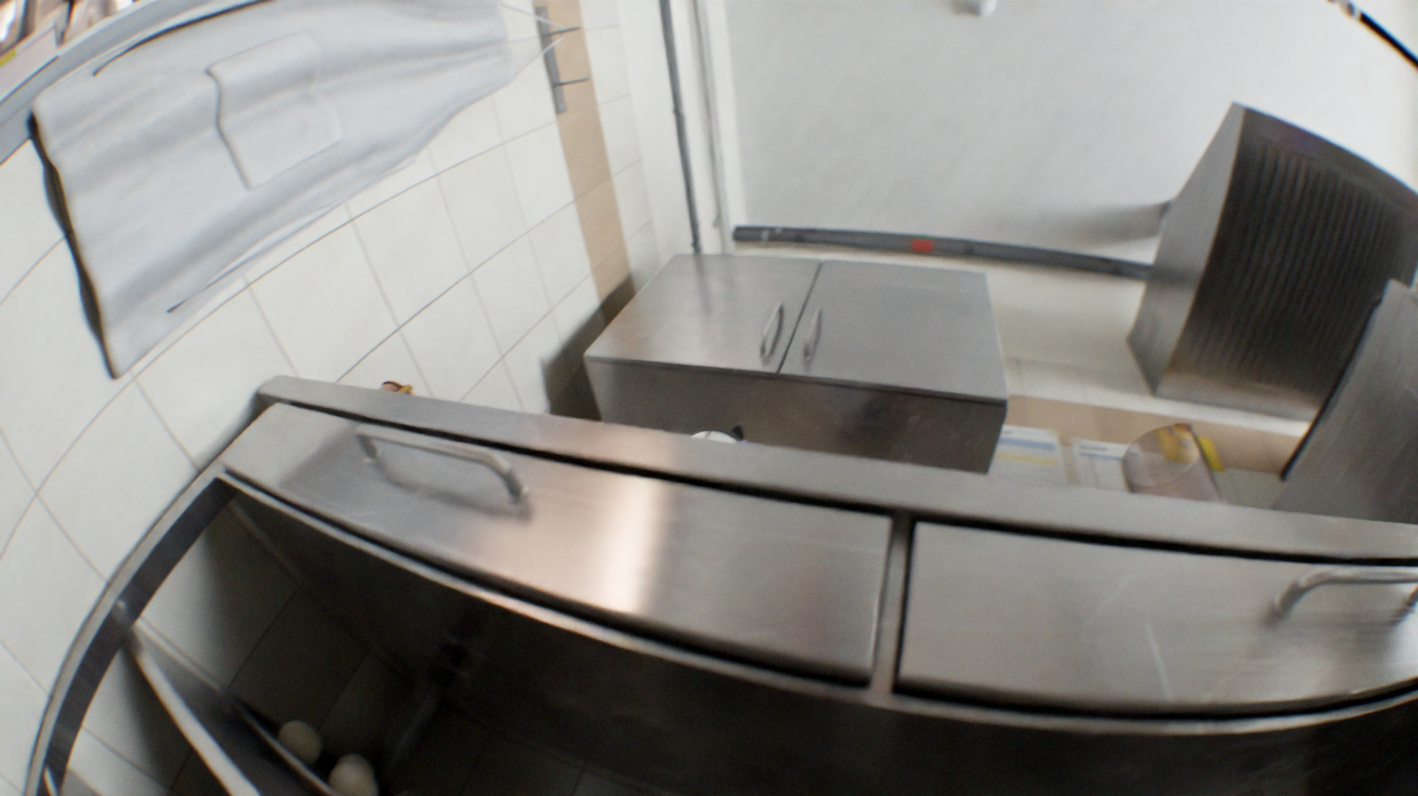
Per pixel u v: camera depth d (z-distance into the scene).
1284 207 0.886
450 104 0.769
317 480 0.416
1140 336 1.502
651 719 0.414
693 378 1.117
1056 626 0.263
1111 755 0.247
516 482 0.373
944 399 0.966
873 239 2.204
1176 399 1.358
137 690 0.361
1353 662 0.181
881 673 0.277
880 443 1.083
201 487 0.453
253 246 0.495
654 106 1.547
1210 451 1.186
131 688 0.352
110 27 0.197
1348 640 0.193
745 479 0.368
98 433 0.344
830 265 1.399
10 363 0.199
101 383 0.344
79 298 0.297
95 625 0.291
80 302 0.299
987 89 1.861
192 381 0.474
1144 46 1.492
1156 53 1.488
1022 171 2.032
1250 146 0.852
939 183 2.195
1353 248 0.825
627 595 0.312
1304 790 0.260
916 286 1.275
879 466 0.365
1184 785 0.267
